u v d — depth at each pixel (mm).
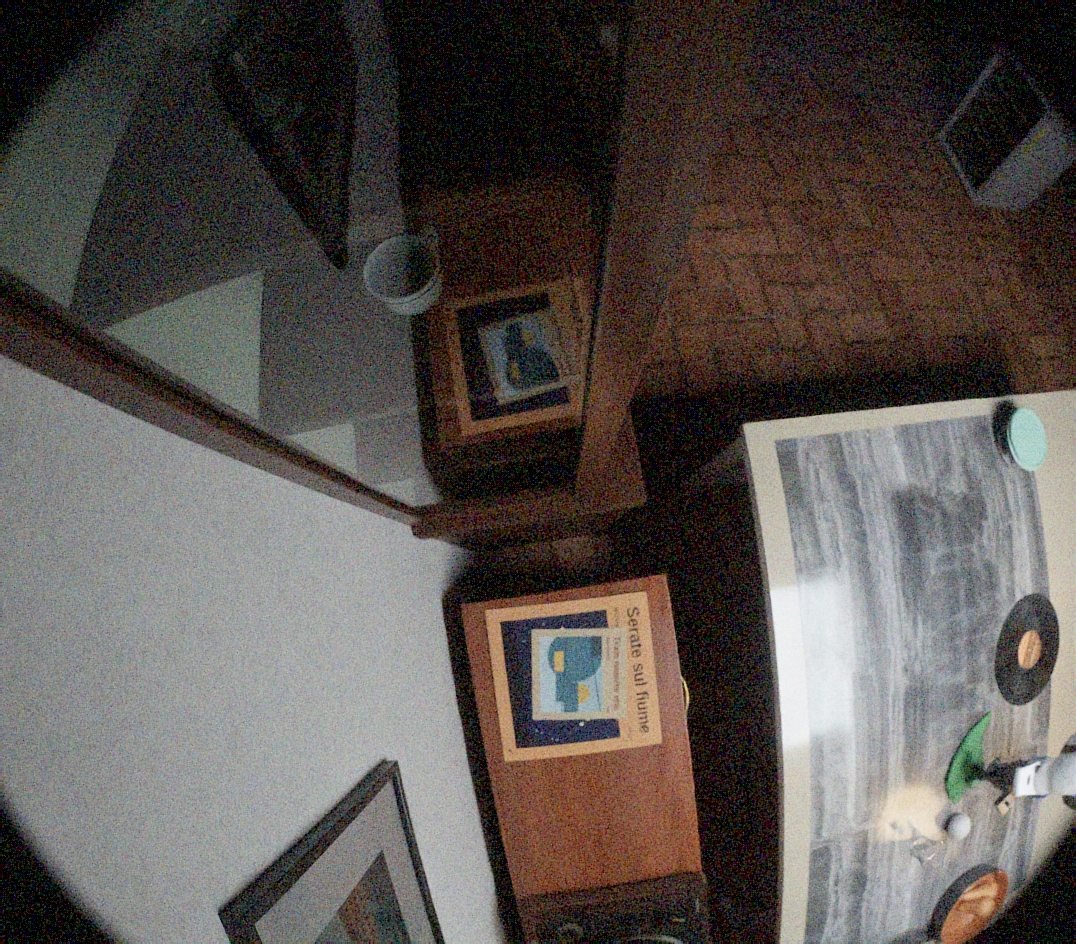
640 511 1832
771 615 1055
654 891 903
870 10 2377
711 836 1617
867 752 977
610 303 270
